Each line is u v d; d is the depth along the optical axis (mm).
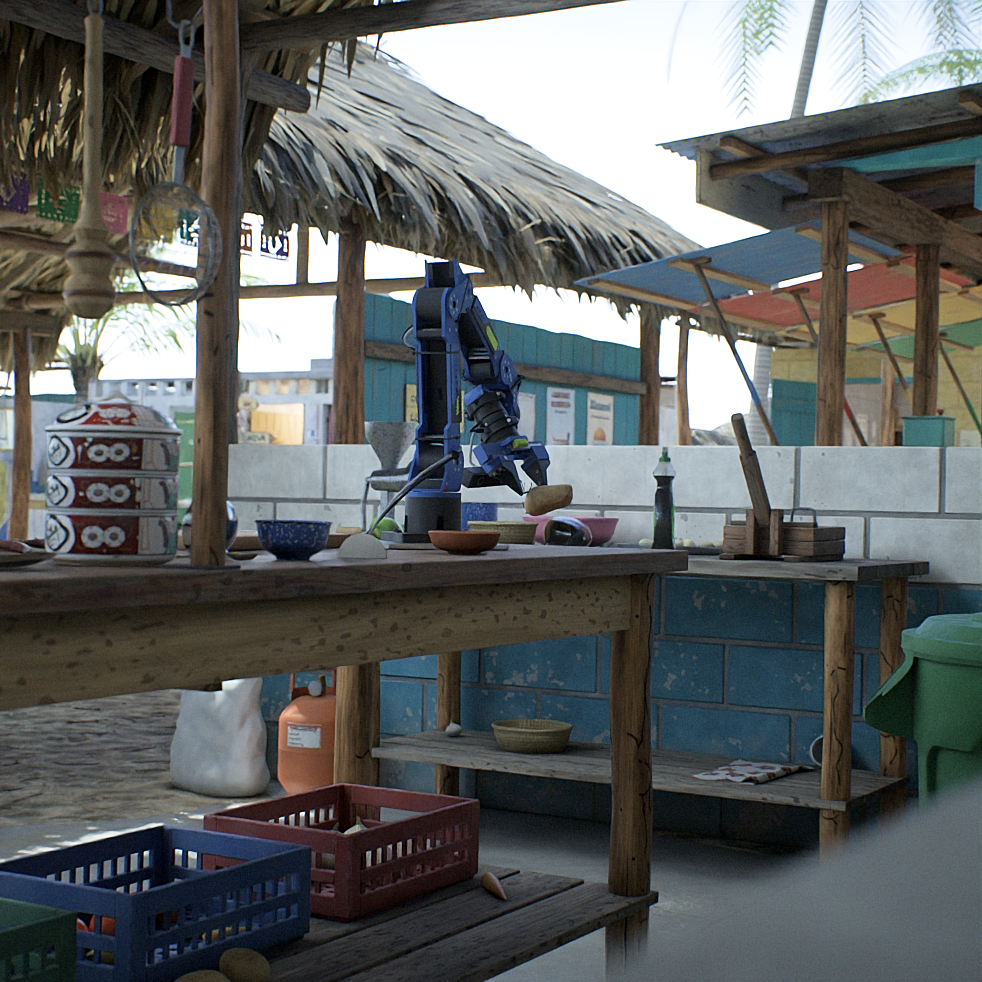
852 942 279
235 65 1965
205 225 1860
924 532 4609
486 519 5080
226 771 5336
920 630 3154
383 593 2325
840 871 329
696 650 4937
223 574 1941
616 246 10405
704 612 4926
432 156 9187
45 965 2178
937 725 3042
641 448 5032
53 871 2583
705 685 4921
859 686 4693
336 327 8929
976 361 15319
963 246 7888
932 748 3064
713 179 6852
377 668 4848
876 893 314
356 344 8917
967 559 4551
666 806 4976
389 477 4955
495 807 5262
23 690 1766
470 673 5314
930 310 7604
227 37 1958
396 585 2243
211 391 1955
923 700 3087
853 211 6785
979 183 6277
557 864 4489
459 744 4930
